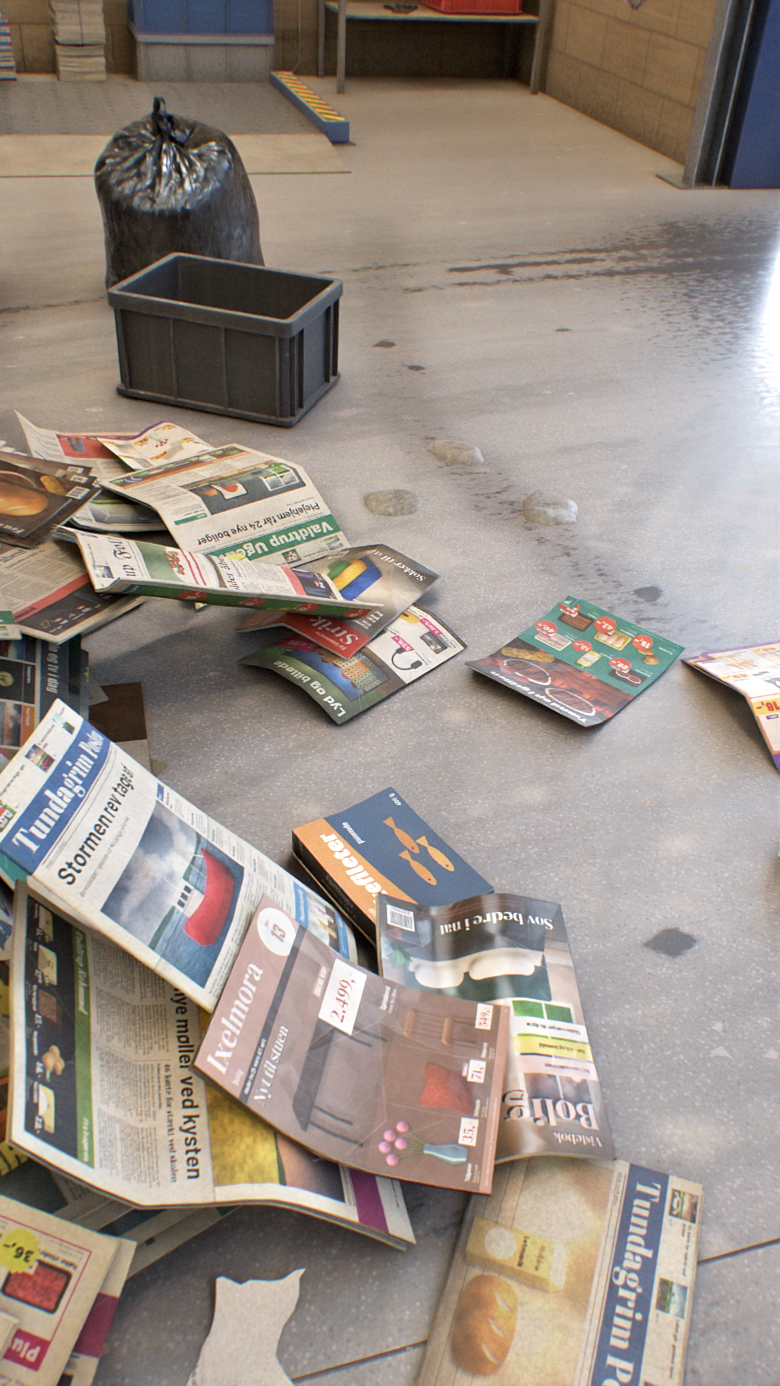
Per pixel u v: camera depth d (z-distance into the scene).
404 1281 0.964
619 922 1.297
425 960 1.180
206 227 2.646
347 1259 0.976
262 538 1.871
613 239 3.532
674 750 1.550
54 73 5.207
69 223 3.354
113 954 1.066
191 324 2.240
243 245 2.785
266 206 3.617
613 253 3.411
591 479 2.194
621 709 1.614
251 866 1.167
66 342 2.609
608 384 2.584
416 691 1.624
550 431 2.362
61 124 4.202
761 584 1.914
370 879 1.291
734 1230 1.015
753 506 2.141
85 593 1.447
